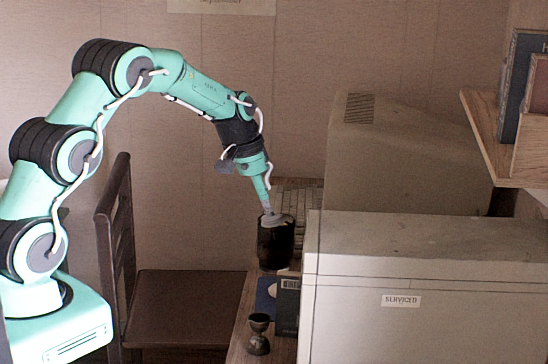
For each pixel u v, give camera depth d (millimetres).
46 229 1113
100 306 1179
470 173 2040
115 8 2350
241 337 1734
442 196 2065
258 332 1653
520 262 1368
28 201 1112
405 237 1442
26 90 2494
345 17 2317
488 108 1606
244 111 1461
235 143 1487
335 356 1485
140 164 2590
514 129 1405
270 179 2583
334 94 2432
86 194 2657
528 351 1458
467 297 1407
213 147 2544
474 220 1512
